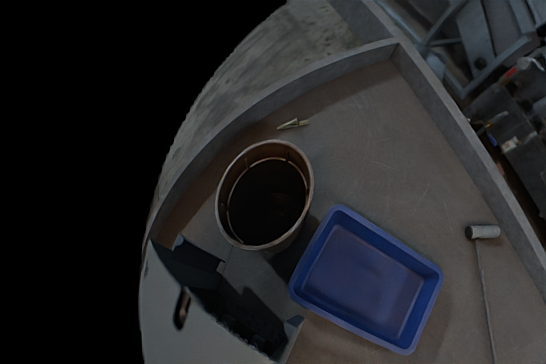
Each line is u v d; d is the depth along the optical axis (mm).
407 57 451
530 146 1297
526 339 763
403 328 525
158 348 59
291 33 607
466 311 634
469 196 643
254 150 222
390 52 445
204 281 225
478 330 655
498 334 696
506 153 1421
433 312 579
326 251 429
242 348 125
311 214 409
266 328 352
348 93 426
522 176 1486
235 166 207
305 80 318
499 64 991
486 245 675
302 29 651
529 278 774
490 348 678
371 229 433
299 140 374
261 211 339
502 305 706
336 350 442
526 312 764
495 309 691
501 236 708
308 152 391
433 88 494
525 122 1193
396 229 525
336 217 413
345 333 455
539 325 799
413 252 486
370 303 485
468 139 559
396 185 521
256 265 342
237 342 123
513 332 730
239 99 562
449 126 559
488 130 1280
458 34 1413
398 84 502
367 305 481
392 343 467
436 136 580
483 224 670
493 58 1004
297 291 369
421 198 560
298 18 567
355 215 413
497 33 891
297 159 279
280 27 500
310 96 368
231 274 307
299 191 346
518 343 742
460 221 626
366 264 480
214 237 275
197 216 238
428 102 534
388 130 500
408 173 538
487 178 614
